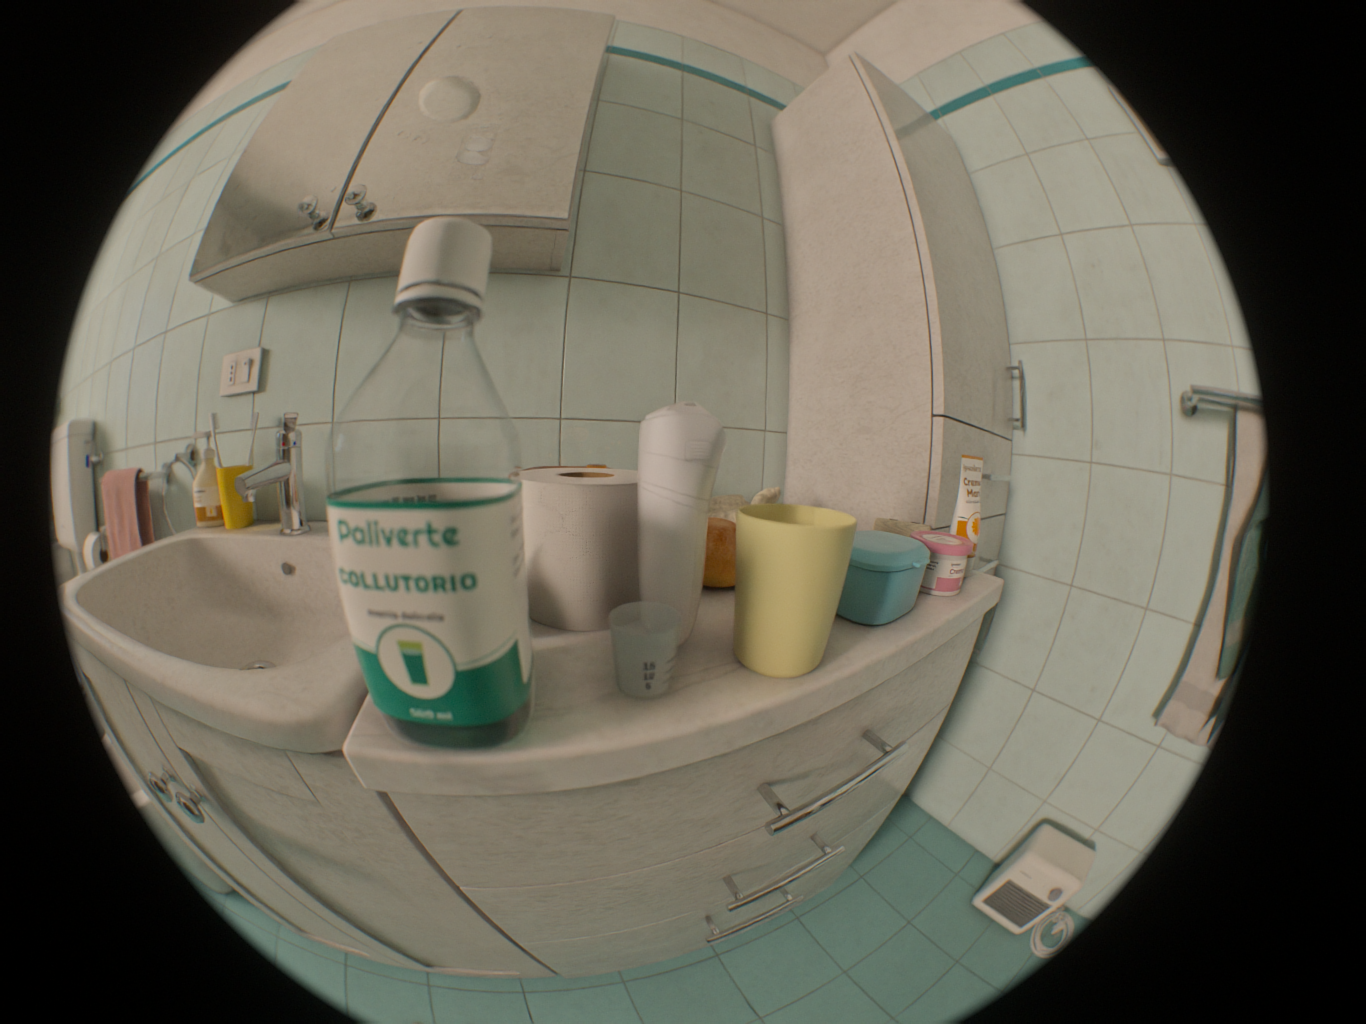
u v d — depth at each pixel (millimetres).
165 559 162
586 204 509
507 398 523
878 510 500
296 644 287
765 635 171
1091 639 308
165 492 228
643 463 188
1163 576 166
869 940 238
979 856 326
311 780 91
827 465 608
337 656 141
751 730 151
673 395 618
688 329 610
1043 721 361
